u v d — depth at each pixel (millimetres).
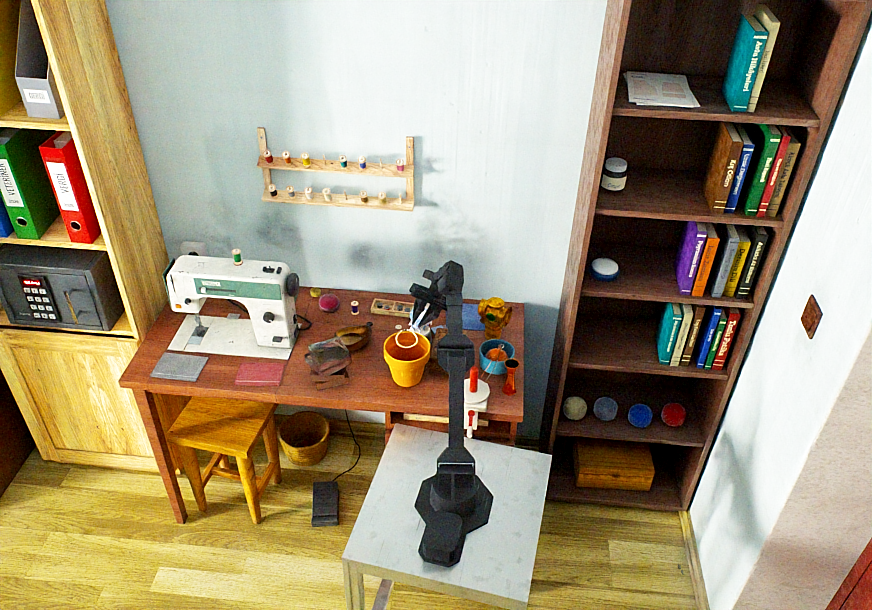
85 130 2061
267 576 2606
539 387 2895
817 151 1873
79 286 2363
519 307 2610
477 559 1891
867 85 1686
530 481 2089
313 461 2984
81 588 2555
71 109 1986
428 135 2287
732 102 1867
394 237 2528
